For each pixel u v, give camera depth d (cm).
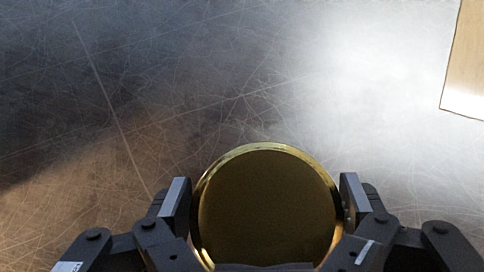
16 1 36.8
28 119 34.1
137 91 34.7
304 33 36.0
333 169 33.0
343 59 35.4
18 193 32.6
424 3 36.7
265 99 34.5
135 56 35.5
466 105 34.1
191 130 33.8
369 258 12.6
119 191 32.6
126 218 32.1
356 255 12.8
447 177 32.9
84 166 33.1
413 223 32.0
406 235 15.2
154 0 36.8
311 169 18.5
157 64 35.3
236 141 33.6
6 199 32.5
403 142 33.6
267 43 35.8
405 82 34.9
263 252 17.7
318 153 33.4
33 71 35.1
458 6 36.6
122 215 32.2
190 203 18.5
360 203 16.6
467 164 33.1
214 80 34.9
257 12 36.5
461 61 35.1
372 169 33.0
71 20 36.3
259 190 18.3
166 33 36.0
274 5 36.7
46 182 32.8
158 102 34.4
